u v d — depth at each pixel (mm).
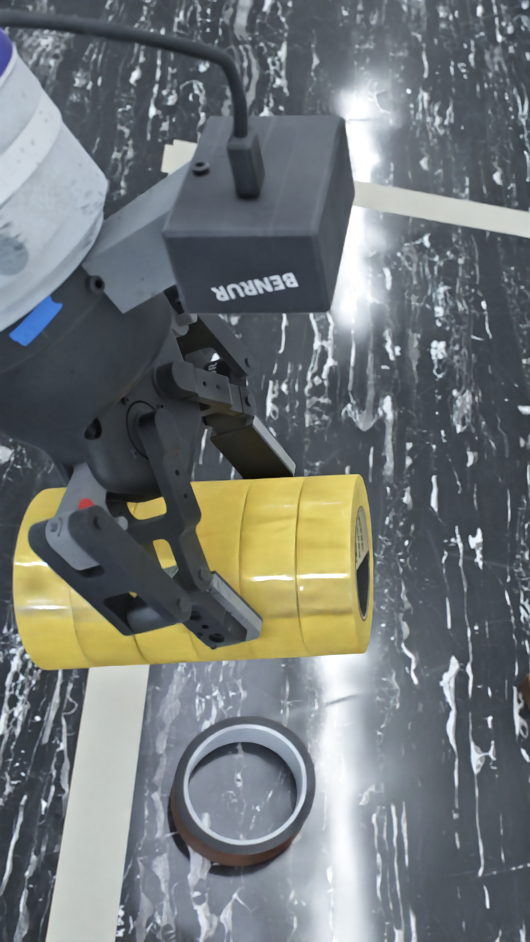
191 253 335
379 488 979
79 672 801
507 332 1144
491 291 1173
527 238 1242
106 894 722
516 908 799
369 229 1170
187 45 307
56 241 347
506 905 798
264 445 496
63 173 351
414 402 1049
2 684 779
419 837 807
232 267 338
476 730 871
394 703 863
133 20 1252
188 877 743
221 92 1226
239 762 799
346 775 818
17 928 695
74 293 364
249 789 790
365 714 850
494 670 907
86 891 719
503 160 1312
